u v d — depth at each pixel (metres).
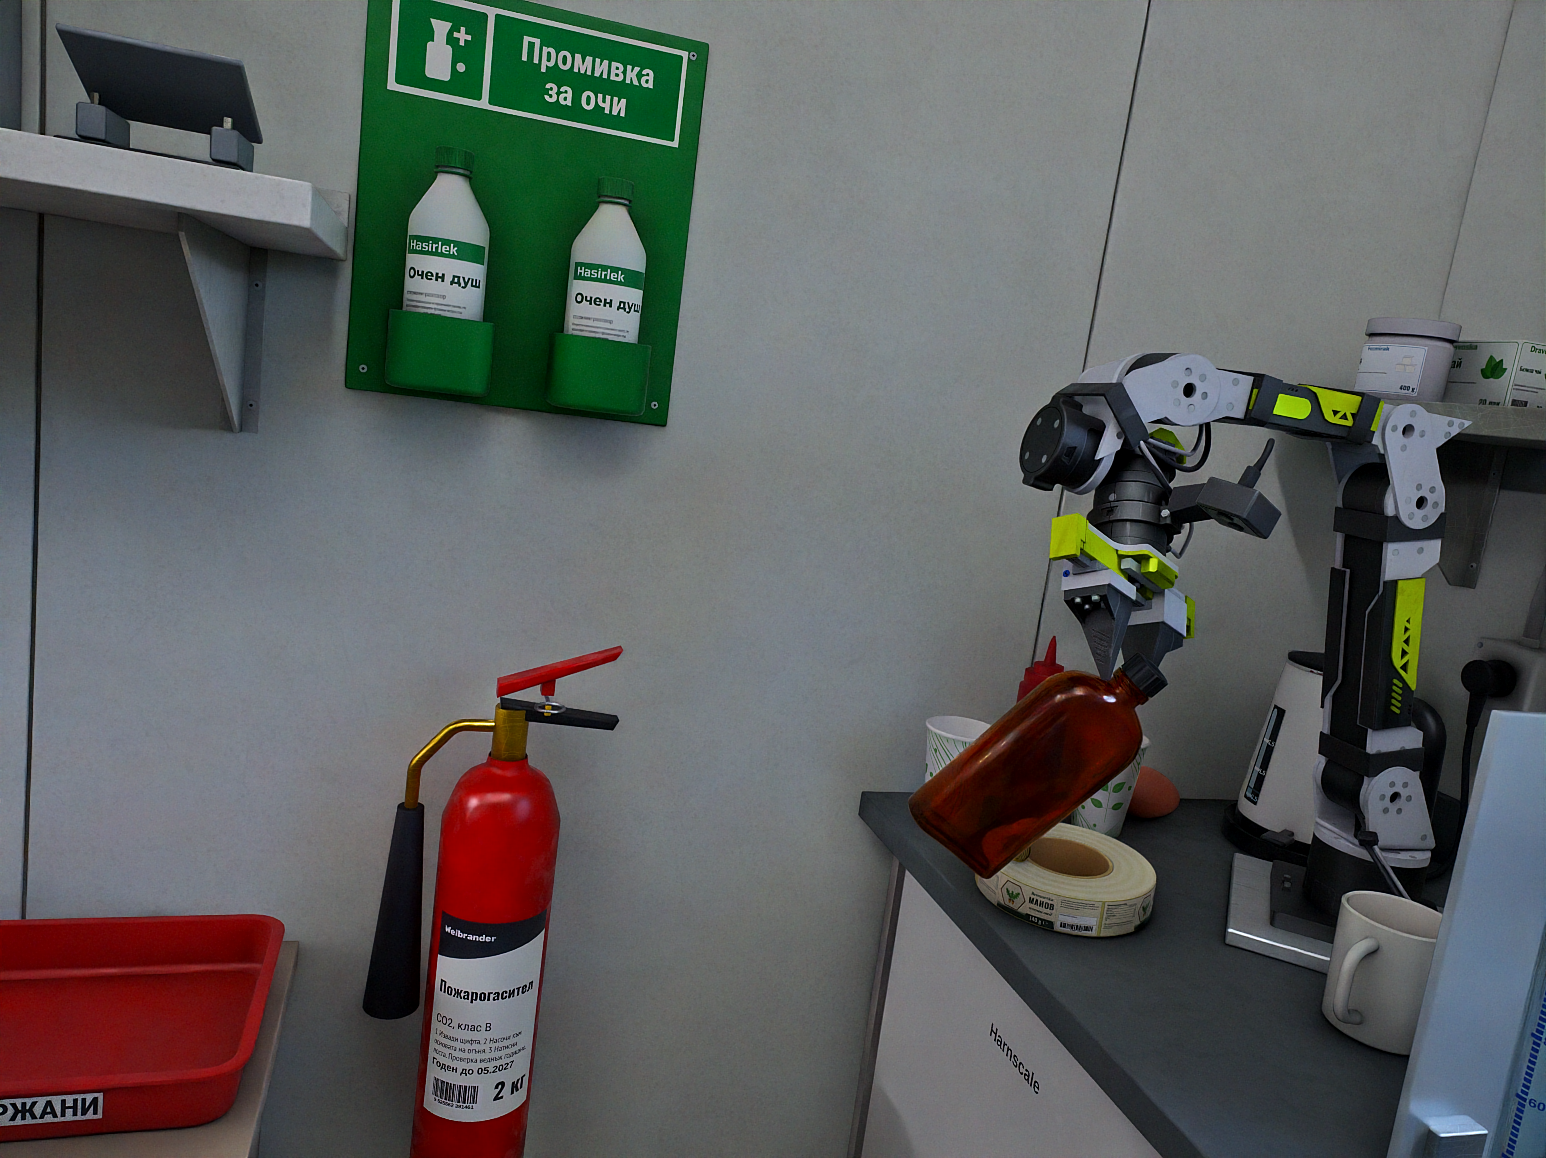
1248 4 1.215
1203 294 1.268
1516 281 1.270
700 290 1.109
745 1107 1.305
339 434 1.041
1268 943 0.989
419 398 1.055
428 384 0.968
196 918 1.032
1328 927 1.000
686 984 1.253
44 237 0.949
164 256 0.975
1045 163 1.185
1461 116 1.318
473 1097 1.061
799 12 1.085
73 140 0.737
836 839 1.271
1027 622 1.287
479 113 1.015
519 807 1.029
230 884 1.092
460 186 0.970
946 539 1.237
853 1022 1.325
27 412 0.969
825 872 1.275
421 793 1.127
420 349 0.960
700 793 1.213
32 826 1.033
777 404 1.153
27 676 1.009
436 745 1.034
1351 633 1.001
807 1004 1.302
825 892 1.280
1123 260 1.232
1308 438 0.966
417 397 1.054
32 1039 0.912
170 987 1.002
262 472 1.029
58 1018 0.942
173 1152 0.815
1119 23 1.178
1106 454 0.860
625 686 1.166
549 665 1.060
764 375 1.144
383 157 1.000
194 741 1.058
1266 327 1.300
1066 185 1.196
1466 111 1.318
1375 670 0.972
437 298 0.964
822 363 1.158
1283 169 1.266
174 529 1.018
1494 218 1.303
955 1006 1.115
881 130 1.129
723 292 1.116
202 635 1.042
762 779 1.231
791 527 1.184
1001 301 1.201
